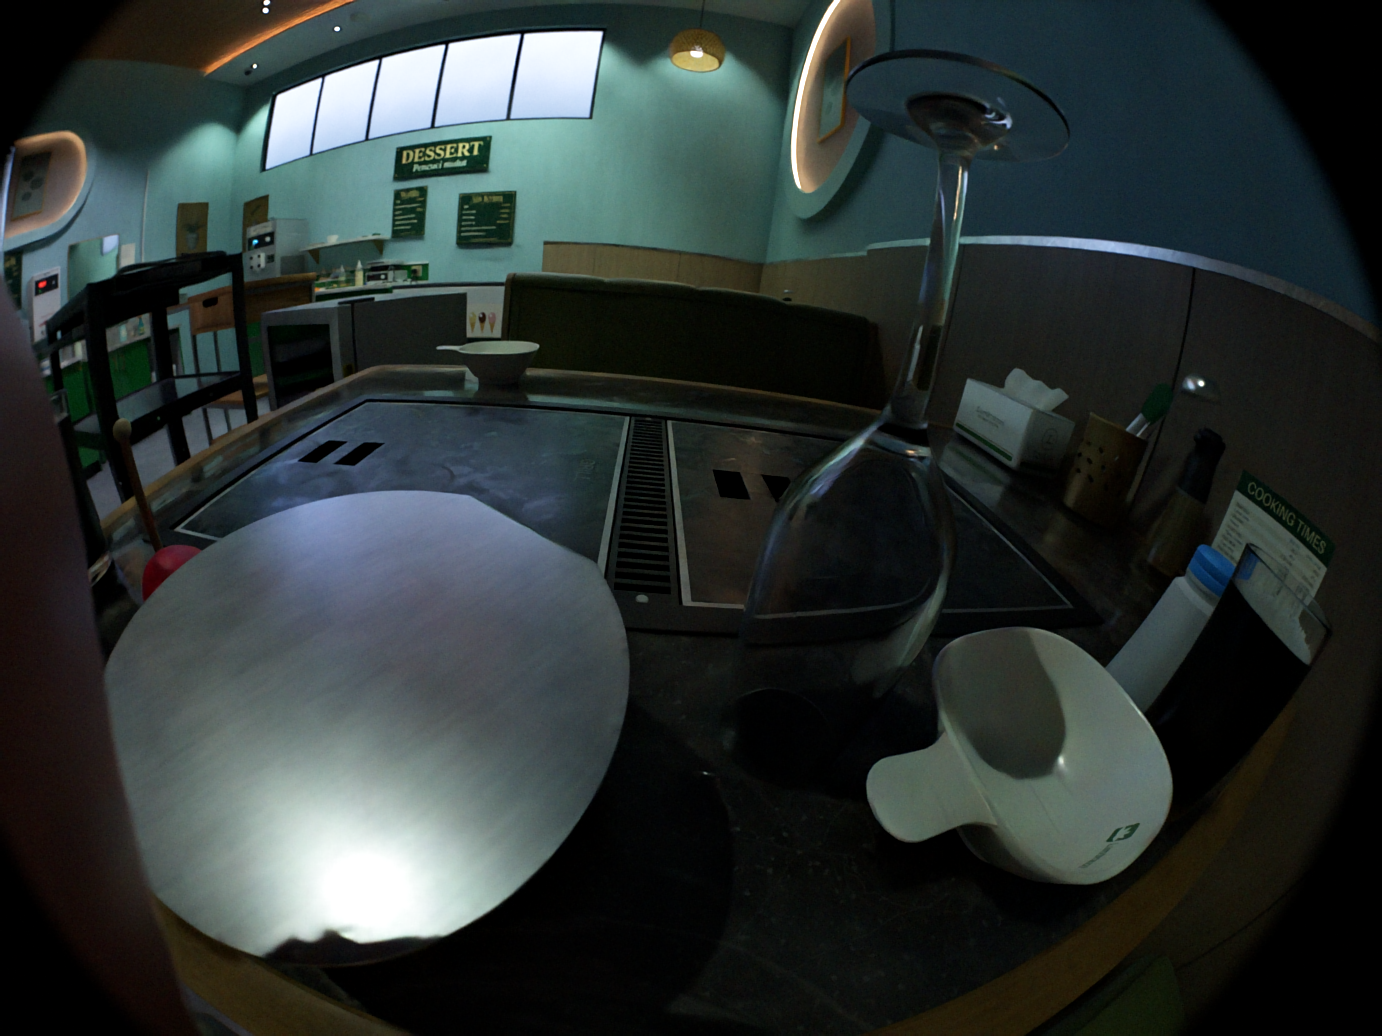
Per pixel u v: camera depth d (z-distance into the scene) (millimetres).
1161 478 391
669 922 97
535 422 471
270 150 2317
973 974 67
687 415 538
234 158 2191
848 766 152
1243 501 120
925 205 1019
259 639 77
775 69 2380
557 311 1298
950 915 90
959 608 253
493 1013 62
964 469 520
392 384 572
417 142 2561
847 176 1560
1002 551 330
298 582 97
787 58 2317
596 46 2313
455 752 68
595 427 474
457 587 108
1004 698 155
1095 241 456
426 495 148
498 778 65
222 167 2097
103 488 1306
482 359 555
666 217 3034
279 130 2229
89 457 1308
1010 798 119
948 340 966
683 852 119
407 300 950
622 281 1286
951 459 551
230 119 1836
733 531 312
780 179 2785
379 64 2114
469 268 3154
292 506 266
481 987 69
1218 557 114
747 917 99
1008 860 79
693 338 1357
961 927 85
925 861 111
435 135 2553
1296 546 71
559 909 97
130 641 58
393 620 93
